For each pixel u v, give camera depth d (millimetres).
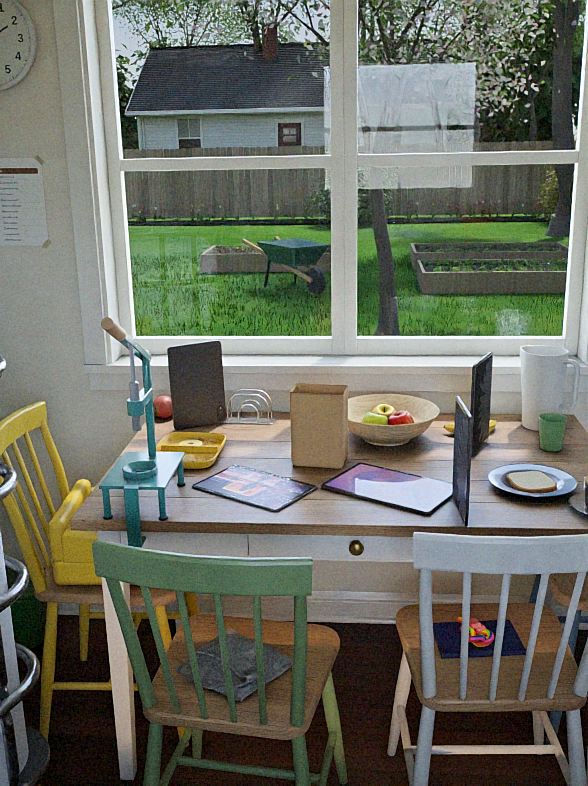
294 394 2165
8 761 1686
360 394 2669
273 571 1502
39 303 2673
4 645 1669
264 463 2247
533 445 2335
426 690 1767
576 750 1818
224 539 1970
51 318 2684
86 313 2654
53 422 2785
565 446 2323
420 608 1673
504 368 2576
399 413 2385
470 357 2684
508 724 2364
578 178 2535
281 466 2224
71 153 2518
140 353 1943
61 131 2517
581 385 2587
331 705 2052
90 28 2475
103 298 2651
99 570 1596
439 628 2000
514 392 2625
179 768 2224
